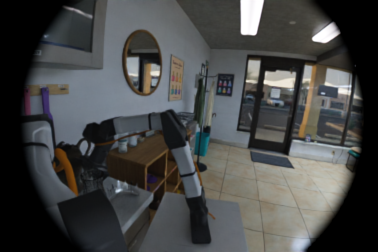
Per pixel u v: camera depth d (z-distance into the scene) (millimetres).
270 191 2147
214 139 4052
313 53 2864
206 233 527
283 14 1653
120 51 1037
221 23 2196
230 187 2204
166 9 1508
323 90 3153
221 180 2370
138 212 563
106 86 975
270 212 1722
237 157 3282
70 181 132
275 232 1426
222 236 527
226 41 3019
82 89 810
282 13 1635
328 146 3166
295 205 1840
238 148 3828
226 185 2247
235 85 3675
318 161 3305
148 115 500
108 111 1024
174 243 485
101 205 75
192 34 2357
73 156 547
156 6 1334
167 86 1815
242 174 2595
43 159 107
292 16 1649
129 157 987
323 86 3139
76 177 570
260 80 3570
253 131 3864
